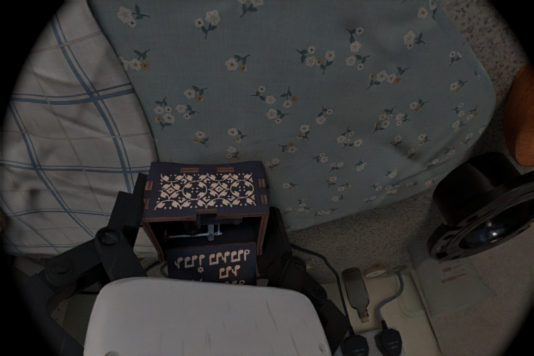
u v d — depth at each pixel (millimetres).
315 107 127
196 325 83
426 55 110
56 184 141
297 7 90
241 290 106
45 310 71
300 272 143
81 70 91
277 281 151
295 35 98
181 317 83
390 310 527
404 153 163
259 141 140
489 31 149
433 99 131
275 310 106
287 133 138
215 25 91
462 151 169
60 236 185
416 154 166
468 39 154
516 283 326
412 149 161
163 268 351
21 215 156
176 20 88
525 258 315
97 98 104
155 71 101
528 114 146
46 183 138
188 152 139
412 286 573
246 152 145
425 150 164
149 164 140
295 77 113
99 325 69
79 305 431
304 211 203
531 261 304
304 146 147
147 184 127
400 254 466
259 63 106
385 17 96
